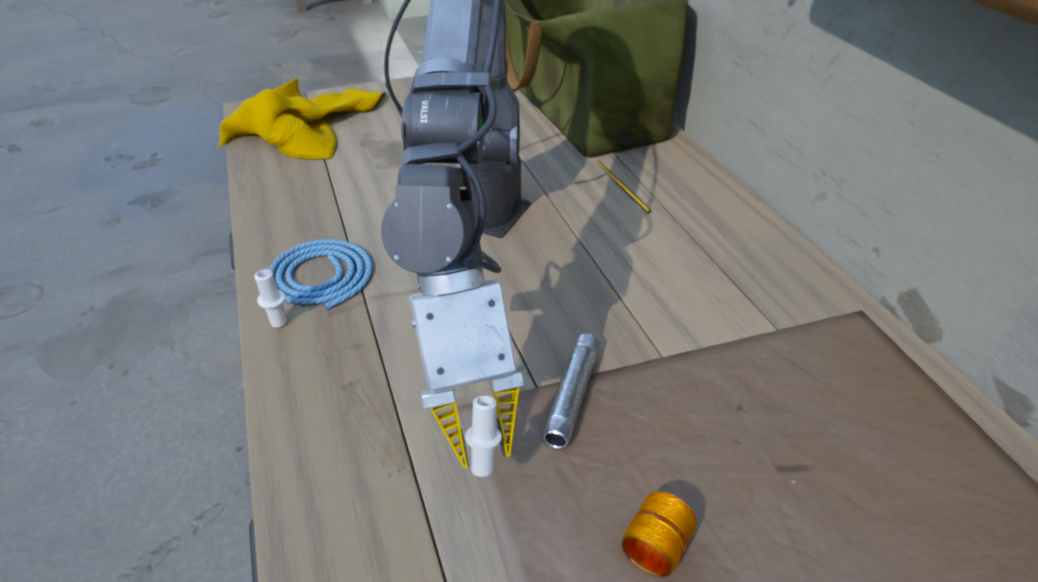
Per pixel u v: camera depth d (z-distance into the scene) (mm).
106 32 3613
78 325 1920
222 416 1678
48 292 2027
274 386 714
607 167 1053
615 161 1067
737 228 932
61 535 1438
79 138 2739
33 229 2267
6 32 3607
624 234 921
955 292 730
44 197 2413
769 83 934
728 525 594
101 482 1535
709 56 1050
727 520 598
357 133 1133
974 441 663
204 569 1383
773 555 574
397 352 752
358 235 917
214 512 1480
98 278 2077
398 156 1076
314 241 893
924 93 710
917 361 745
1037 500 614
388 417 684
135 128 2805
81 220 2308
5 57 3356
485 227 923
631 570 563
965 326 728
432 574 561
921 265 764
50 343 1866
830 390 711
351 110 1180
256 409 691
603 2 1208
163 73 3219
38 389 1742
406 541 583
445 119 501
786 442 661
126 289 2038
